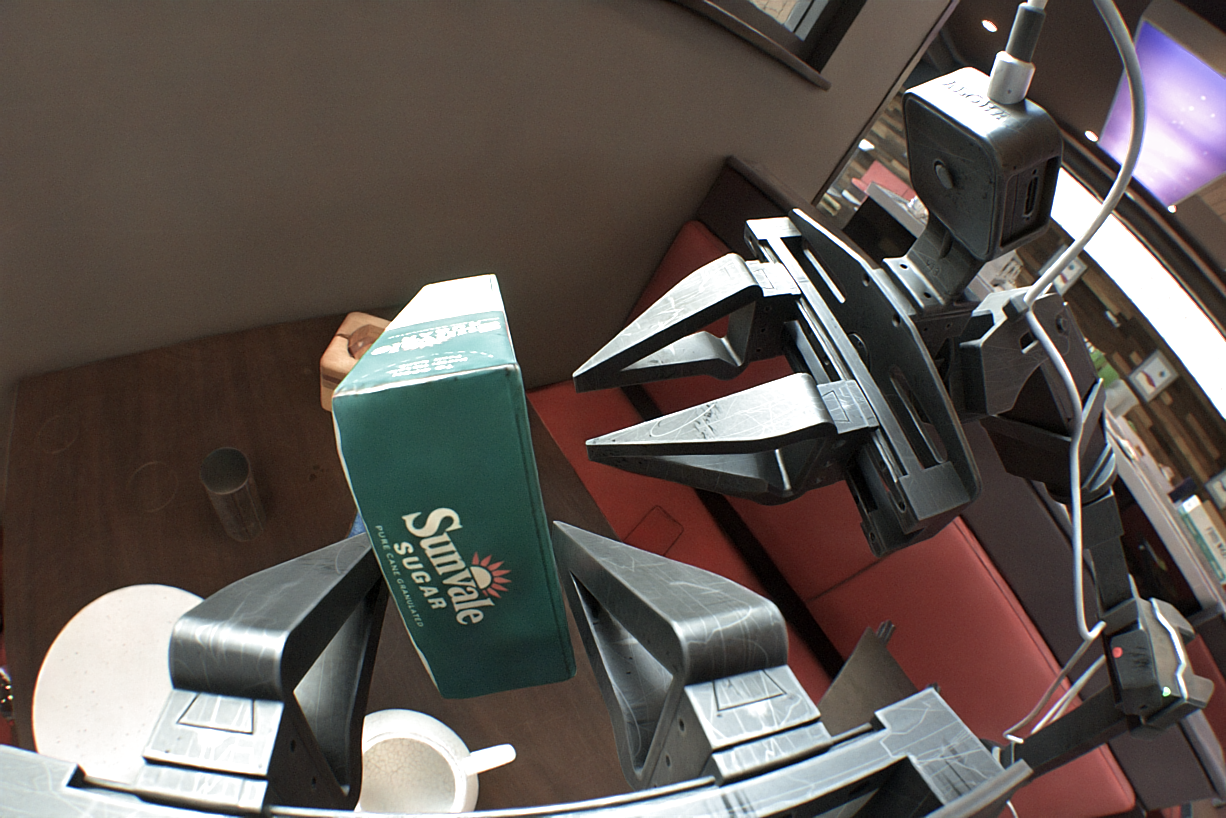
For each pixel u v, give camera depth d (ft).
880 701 1.859
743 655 0.235
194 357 1.642
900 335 0.496
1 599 1.199
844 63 2.587
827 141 3.261
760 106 2.599
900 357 0.504
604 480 3.395
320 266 1.899
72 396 1.253
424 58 1.442
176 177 1.186
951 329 0.513
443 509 0.315
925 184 0.441
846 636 2.787
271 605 0.212
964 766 0.171
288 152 1.415
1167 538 4.503
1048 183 0.318
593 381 0.622
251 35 1.013
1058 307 0.532
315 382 1.864
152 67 0.879
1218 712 3.439
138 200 1.138
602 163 2.388
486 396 0.297
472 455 0.308
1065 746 0.890
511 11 1.457
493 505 0.322
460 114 1.729
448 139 1.796
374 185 1.763
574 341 3.645
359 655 0.302
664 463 0.550
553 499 2.022
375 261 2.074
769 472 0.567
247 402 1.657
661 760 0.248
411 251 2.160
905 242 7.228
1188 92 3.947
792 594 3.287
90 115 0.838
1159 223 11.229
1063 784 1.660
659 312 0.599
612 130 2.233
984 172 0.323
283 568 0.265
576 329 3.533
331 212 1.733
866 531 0.515
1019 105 0.291
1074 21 6.147
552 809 0.166
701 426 0.499
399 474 0.299
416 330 0.425
